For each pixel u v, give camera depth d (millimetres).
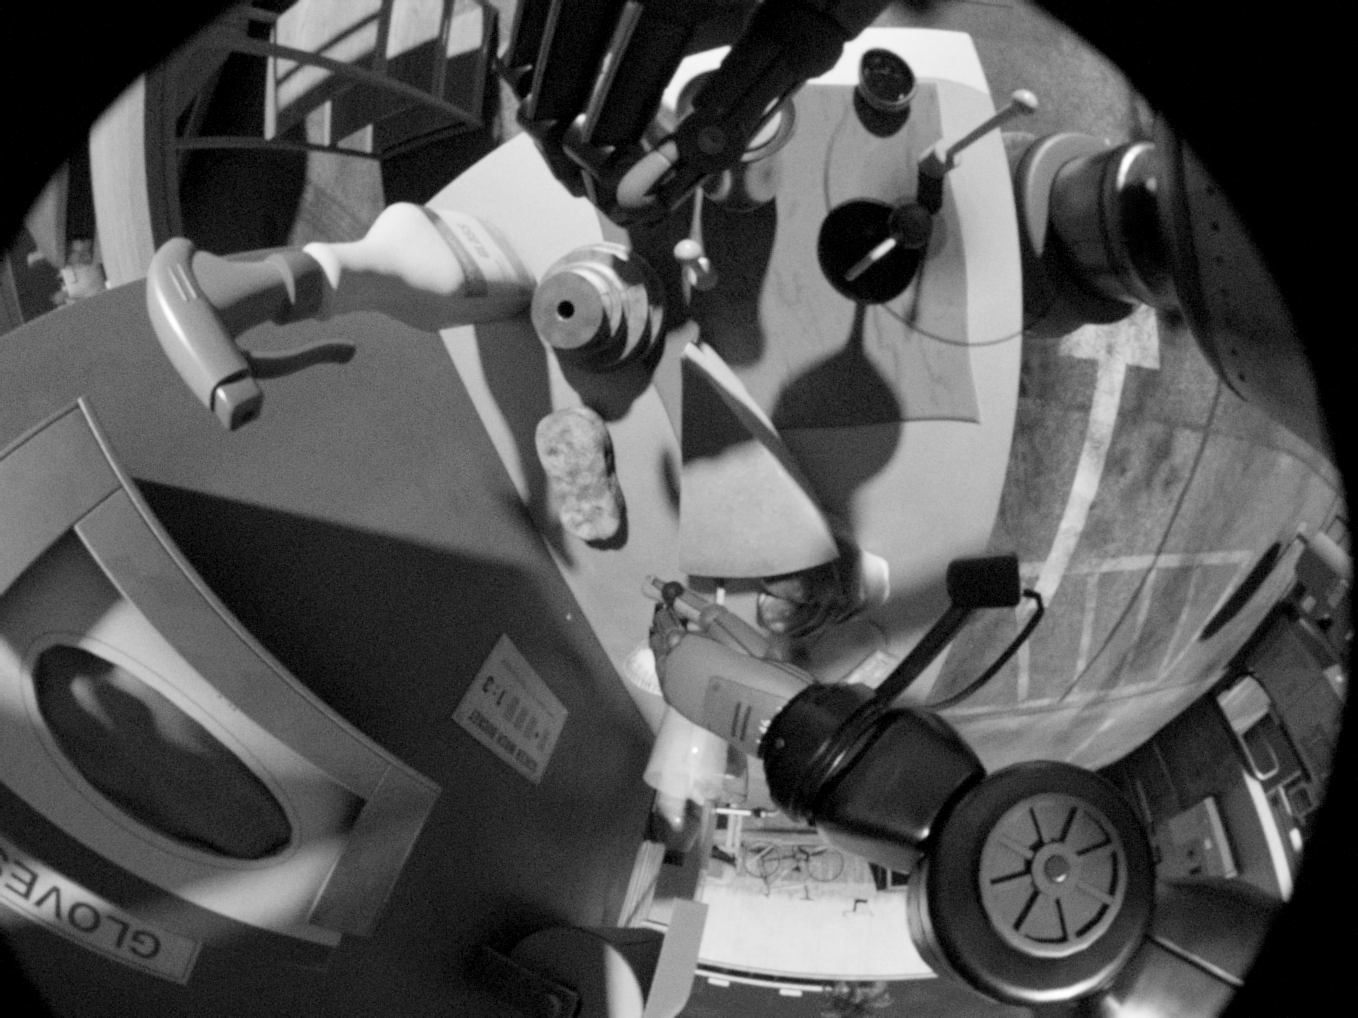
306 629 166
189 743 66
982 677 84
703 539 222
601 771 488
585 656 475
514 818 317
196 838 58
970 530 249
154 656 58
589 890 421
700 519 211
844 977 3141
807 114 86
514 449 331
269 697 93
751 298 192
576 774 429
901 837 73
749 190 114
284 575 154
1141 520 599
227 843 68
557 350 225
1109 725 1316
